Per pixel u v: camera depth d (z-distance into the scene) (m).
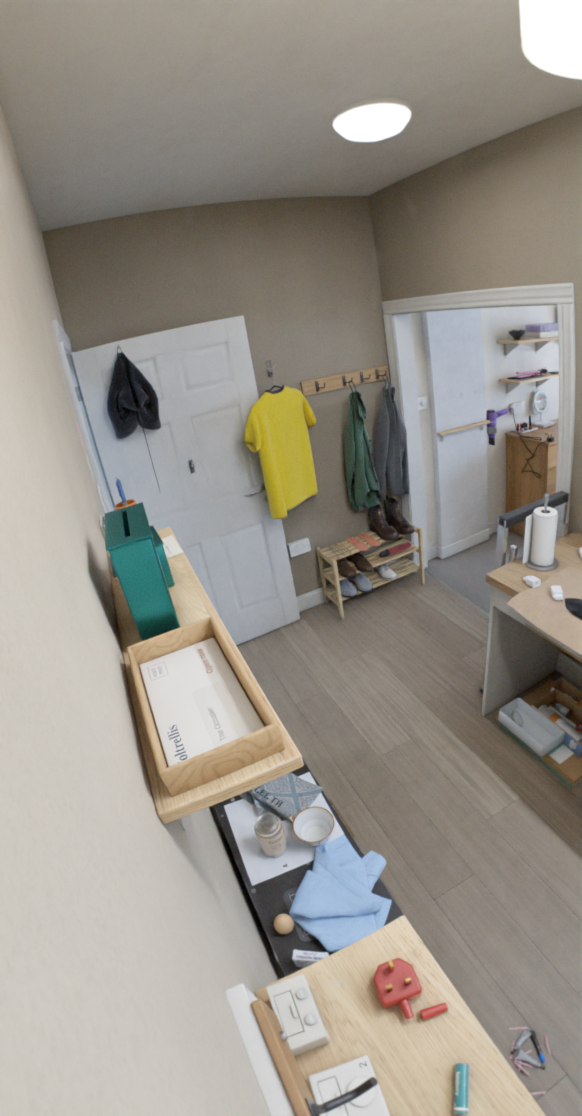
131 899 0.226
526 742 1.954
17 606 0.249
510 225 1.765
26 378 0.525
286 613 3.218
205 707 0.538
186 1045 0.176
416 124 1.456
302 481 2.907
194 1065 0.169
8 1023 0.080
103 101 0.964
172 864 0.383
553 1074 0.878
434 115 1.373
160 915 0.263
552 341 3.529
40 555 0.352
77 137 1.127
